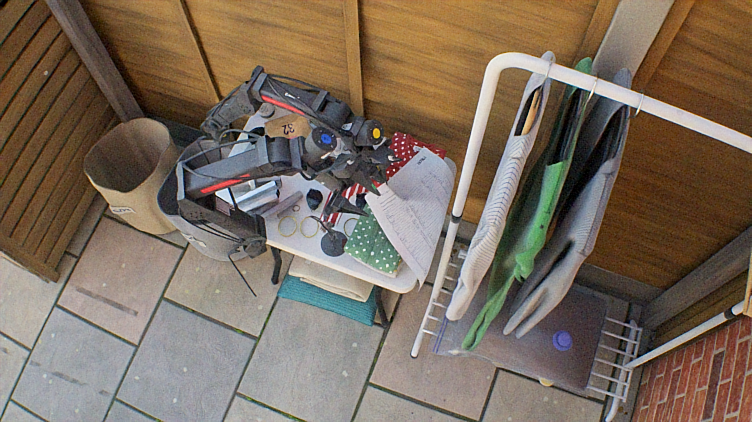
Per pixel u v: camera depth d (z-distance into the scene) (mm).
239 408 2195
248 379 2241
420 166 1704
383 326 2327
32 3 1895
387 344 2306
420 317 2350
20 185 2004
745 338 1502
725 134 894
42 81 1930
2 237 1968
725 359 1575
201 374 2246
